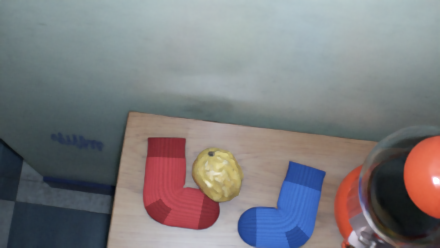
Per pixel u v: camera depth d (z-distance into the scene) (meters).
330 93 0.790
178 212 0.856
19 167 1.745
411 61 0.665
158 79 0.817
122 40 0.706
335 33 0.624
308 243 0.863
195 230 0.863
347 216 0.841
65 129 1.129
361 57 0.672
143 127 0.901
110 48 0.733
